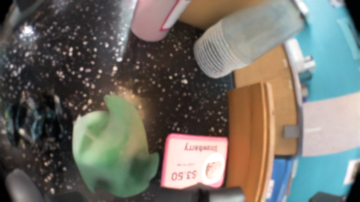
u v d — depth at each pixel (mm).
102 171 91
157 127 176
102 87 144
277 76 923
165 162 170
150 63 185
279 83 903
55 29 100
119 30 164
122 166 107
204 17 218
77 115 121
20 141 50
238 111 236
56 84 106
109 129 118
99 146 103
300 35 898
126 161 114
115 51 158
